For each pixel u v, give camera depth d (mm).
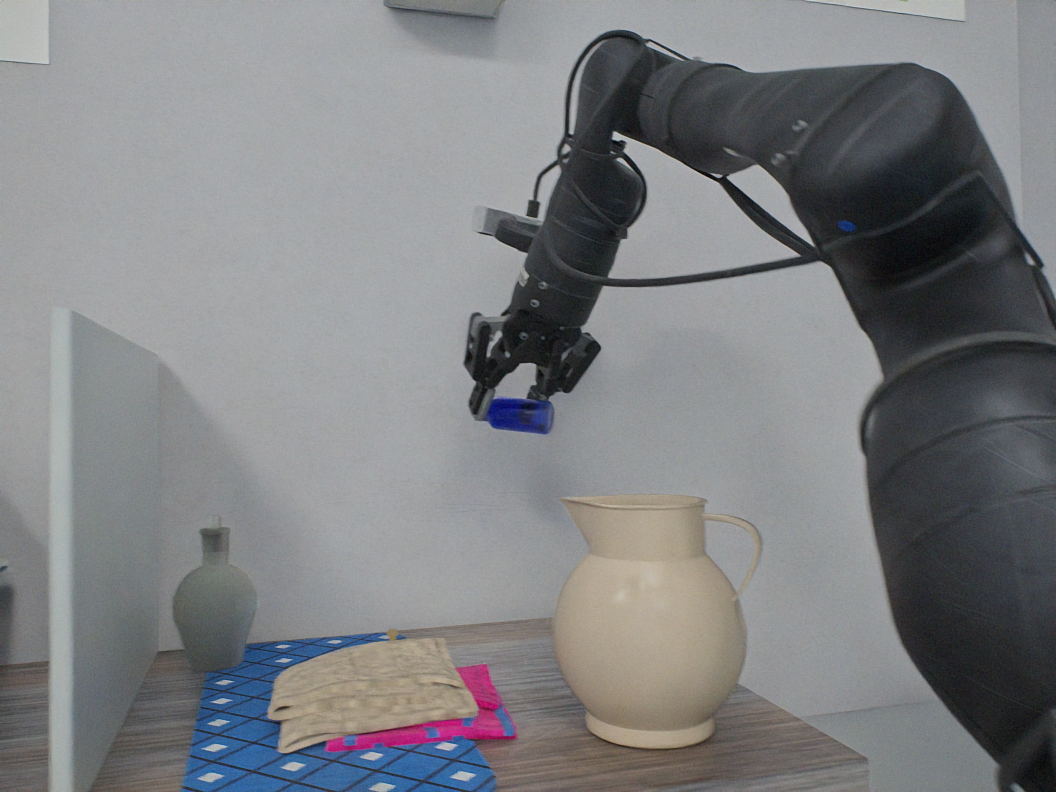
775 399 1084
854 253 427
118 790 543
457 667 792
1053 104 1152
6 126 855
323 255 936
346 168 946
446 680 654
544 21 1015
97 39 880
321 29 943
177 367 892
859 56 1135
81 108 874
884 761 864
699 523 616
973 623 254
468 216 982
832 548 1101
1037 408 280
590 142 694
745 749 591
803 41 1112
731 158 530
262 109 923
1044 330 353
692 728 599
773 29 1100
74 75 874
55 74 869
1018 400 284
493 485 981
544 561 994
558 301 748
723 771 556
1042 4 1168
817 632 1091
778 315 1089
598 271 743
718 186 1071
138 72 890
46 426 857
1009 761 244
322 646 858
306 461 924
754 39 1092
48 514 855
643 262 1040
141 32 892
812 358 1101
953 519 270
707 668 575
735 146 491
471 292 980
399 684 643
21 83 860
